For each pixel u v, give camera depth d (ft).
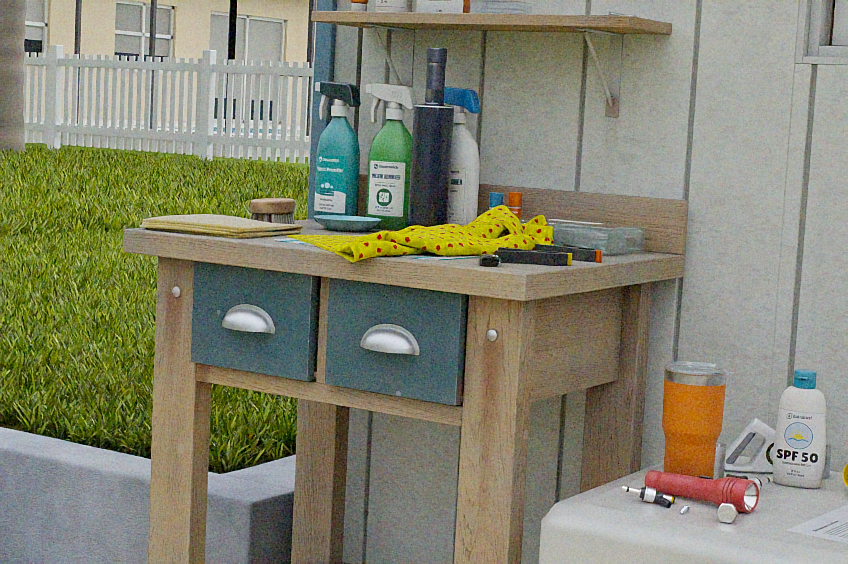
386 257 7.620
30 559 10.955
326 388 8.017
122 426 11.601
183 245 8.236
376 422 9.937
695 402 7.346
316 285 7.991
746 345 8.612
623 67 8.895
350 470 10.066
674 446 7.430
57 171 41.801
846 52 8.290
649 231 8.738
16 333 15.542
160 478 8.640
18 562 11.018
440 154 8.857
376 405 7.861
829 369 8.376
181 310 8.486
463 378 7.634
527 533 9.410
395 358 7.713
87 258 22.669
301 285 7.987
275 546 10.146
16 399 12.209
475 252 7.857
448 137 8.879
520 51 9.234
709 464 7.431
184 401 8.515
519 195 8.980
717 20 8.585
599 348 8.362
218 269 8.266
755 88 8.495
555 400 9.255
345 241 8.025
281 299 8.059
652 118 8.821
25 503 10.946
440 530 9.734
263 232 8.397
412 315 7.645
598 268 7.797
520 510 7.573
